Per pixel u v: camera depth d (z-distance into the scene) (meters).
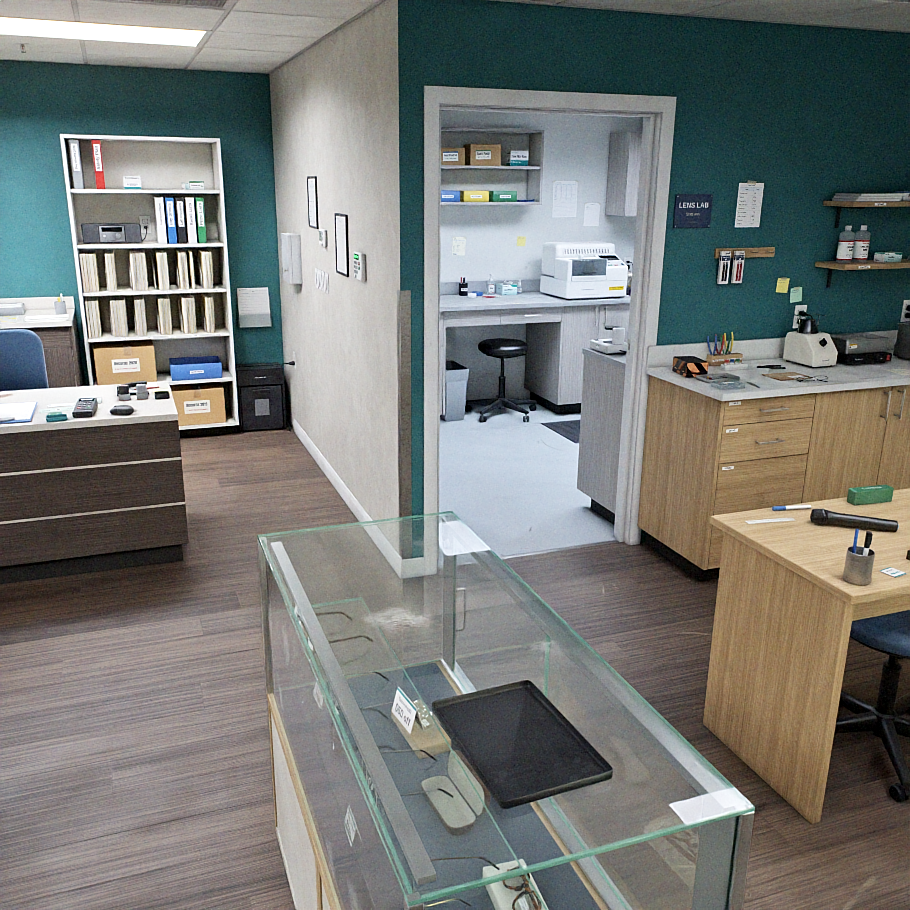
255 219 6.292
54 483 3.927
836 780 2.748
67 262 5.957
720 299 4.271
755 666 2.726
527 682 1.489
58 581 4.039
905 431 4.159
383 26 3.577
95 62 5.609
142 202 5.997
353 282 4.437
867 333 4.478
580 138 6.961
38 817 2.560
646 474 4.347
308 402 5.877
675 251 4.110
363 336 4.354
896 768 2.685
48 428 3.847
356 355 4.524
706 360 4.276
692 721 3.037
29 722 3.001
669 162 3.955
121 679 3.259
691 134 3.967
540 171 6.675
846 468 4.097
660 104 3.861
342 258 4.570
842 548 2.583
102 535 4.065
